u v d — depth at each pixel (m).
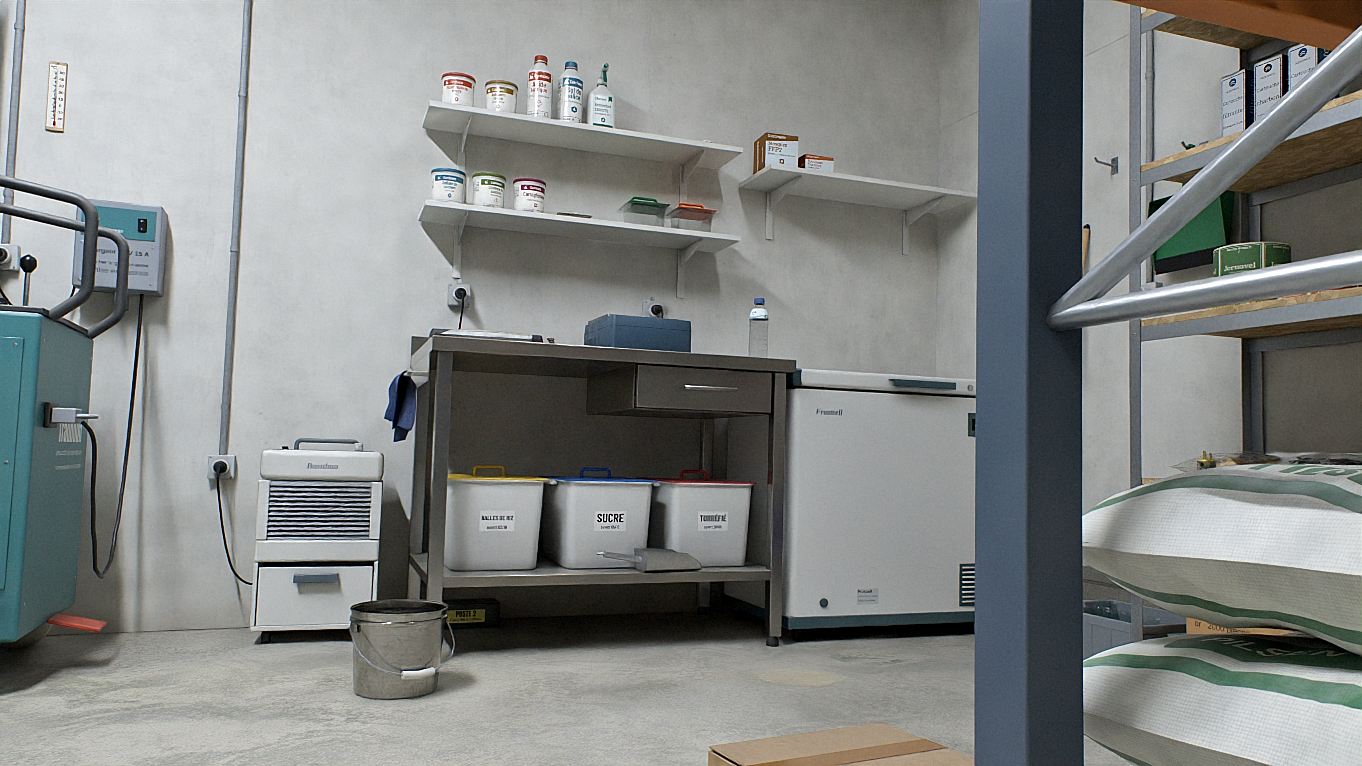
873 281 3.888
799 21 3.830
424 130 3.292
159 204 2.997
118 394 2.931
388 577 3.174
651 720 2.082
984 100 0.887
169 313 2.990
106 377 2.922
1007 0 0.864
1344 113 1.993
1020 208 0.833
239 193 3.057
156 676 2.372
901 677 2.564
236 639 2.837
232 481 3.027
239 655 2.625
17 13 2.873
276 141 3.125
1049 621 0.809
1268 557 0.717
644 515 2.904
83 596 2.872
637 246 3.540
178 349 2.994
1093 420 3.151
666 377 2.845
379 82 3.248
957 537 3.206
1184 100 2.882
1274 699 0.732
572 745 1.891
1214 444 2.726
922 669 2.670
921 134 4.006
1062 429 0.825
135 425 2.942
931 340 3.970
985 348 0.868
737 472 3.391
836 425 3.068
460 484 2.713
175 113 3.026
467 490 2.719
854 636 3.137
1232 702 0.753
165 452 2.966
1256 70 2.469
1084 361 3.201
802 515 3.009
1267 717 0.726
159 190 2.999
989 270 0.868
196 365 3.009
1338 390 2.407
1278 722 0.718
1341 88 0.610
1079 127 0.848
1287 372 2.534
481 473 3.298
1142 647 0.875
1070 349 0.832
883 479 3.118
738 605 3.326
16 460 2.174
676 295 3.578
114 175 2.959
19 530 2.170
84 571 2.876
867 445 3.104
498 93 3.210
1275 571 0.712
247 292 3.070
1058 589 0.814
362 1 3.243
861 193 3.709
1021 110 0.839
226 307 3.047
